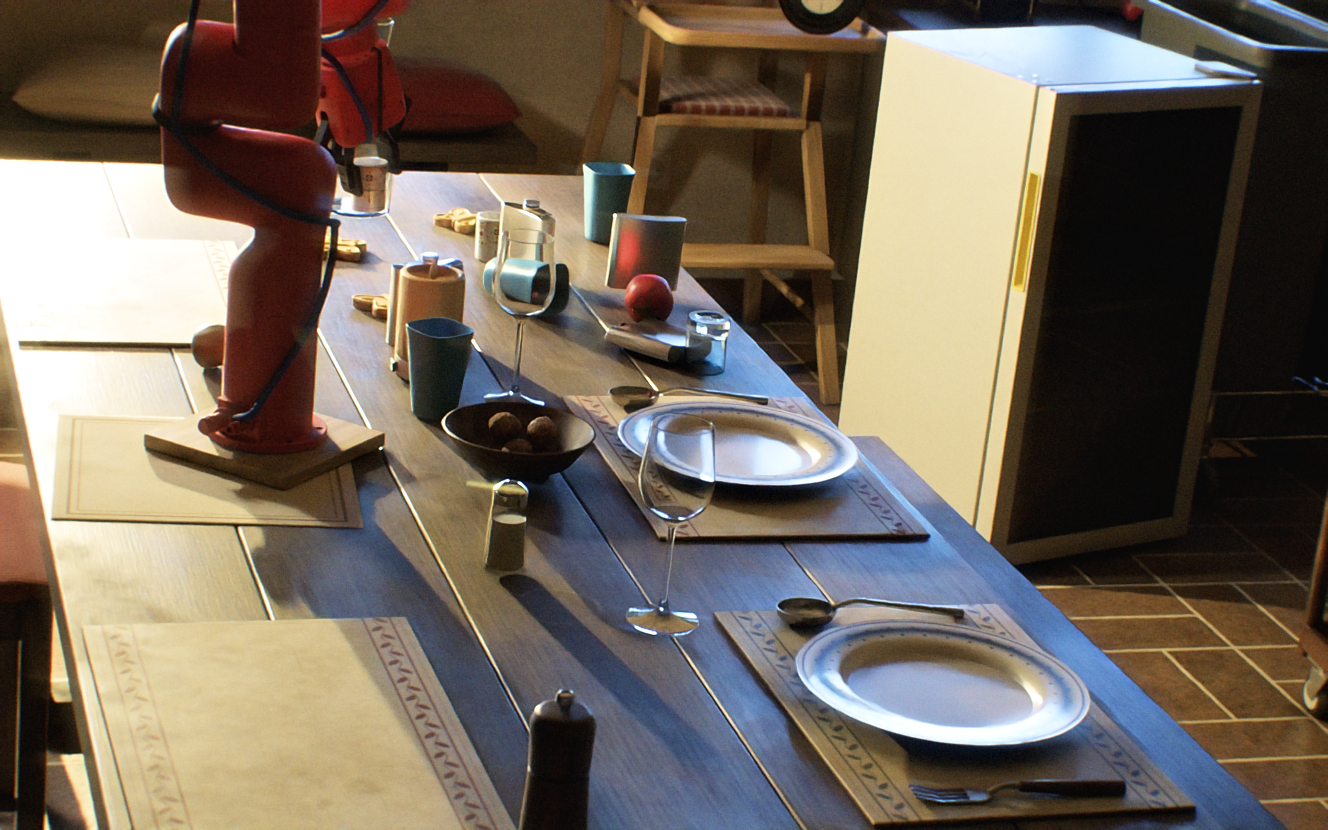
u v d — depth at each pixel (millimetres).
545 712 1976
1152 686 4467
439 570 2636
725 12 5404
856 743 2358
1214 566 5004
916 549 2814
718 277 6152
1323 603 4368
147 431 2908
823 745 2348
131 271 3417
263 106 2722
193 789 2158
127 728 2245
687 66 5964
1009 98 4651
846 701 2390
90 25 5576
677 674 2467
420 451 2936
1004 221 4693
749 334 6046
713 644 2537
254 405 2806
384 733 2284
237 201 2774
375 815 2148
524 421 2952
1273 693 4490
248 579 2570
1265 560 5059
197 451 2827
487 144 5533
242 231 3652
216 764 2202
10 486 3502
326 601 2540
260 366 2821
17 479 3530
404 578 2609
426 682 2385
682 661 2494
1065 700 2439
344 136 3183
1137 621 4721
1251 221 5171
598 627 2547
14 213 3623
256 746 2238
